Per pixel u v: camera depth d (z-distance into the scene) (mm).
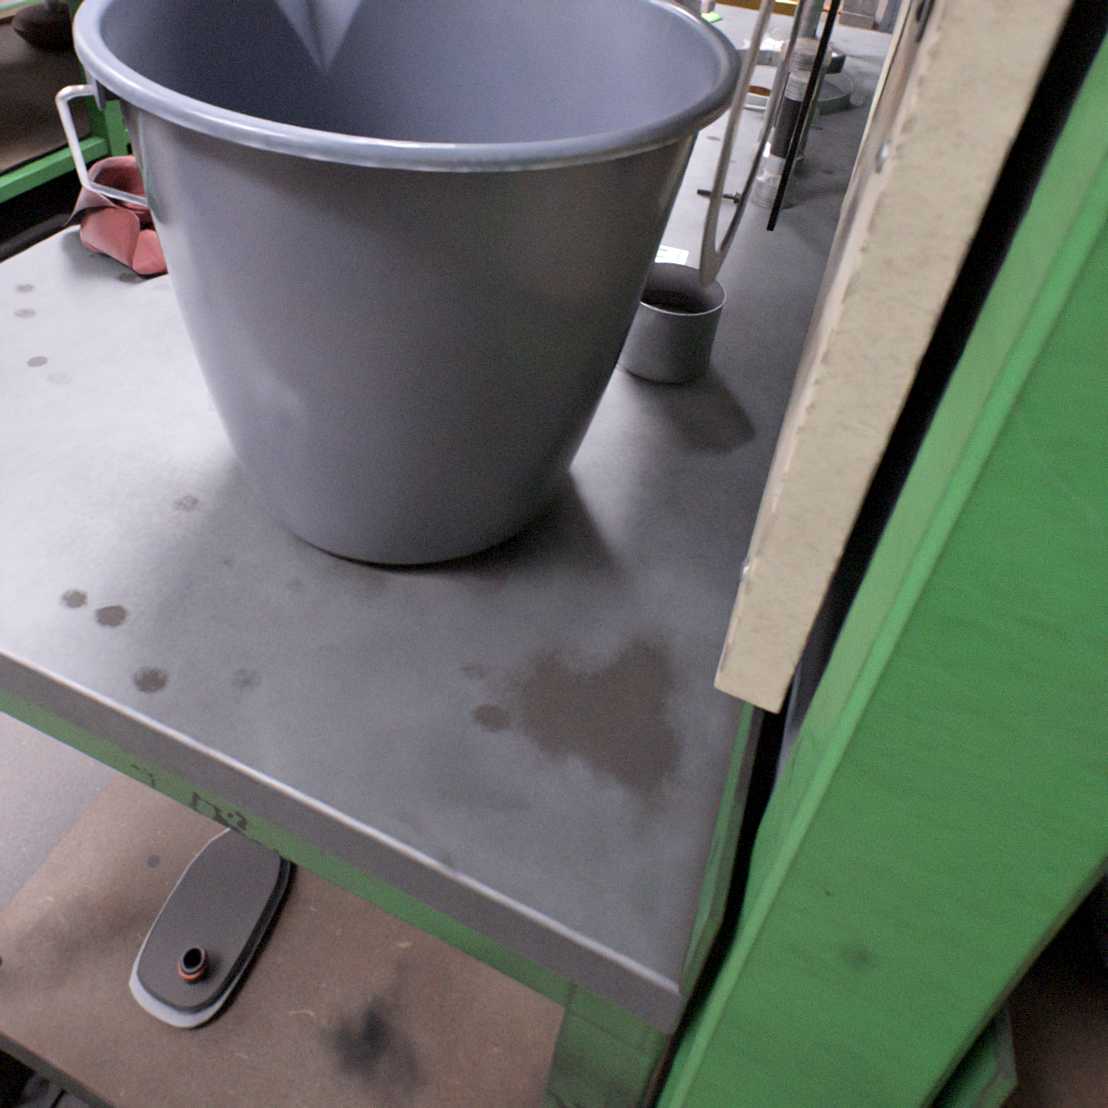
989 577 216
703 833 415
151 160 392
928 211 240
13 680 472
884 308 257
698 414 661
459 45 591
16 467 567
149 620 484
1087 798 236
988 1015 295
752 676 346
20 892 991
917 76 234
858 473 286
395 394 412
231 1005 922
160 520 540
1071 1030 372
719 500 590
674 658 489
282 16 554
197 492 560
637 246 418
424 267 366
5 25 3219
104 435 595
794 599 320
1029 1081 358
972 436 204
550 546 546
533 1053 909
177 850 1034
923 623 230
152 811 1066
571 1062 456
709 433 645
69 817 1273
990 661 227
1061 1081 360
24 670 461
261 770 423
